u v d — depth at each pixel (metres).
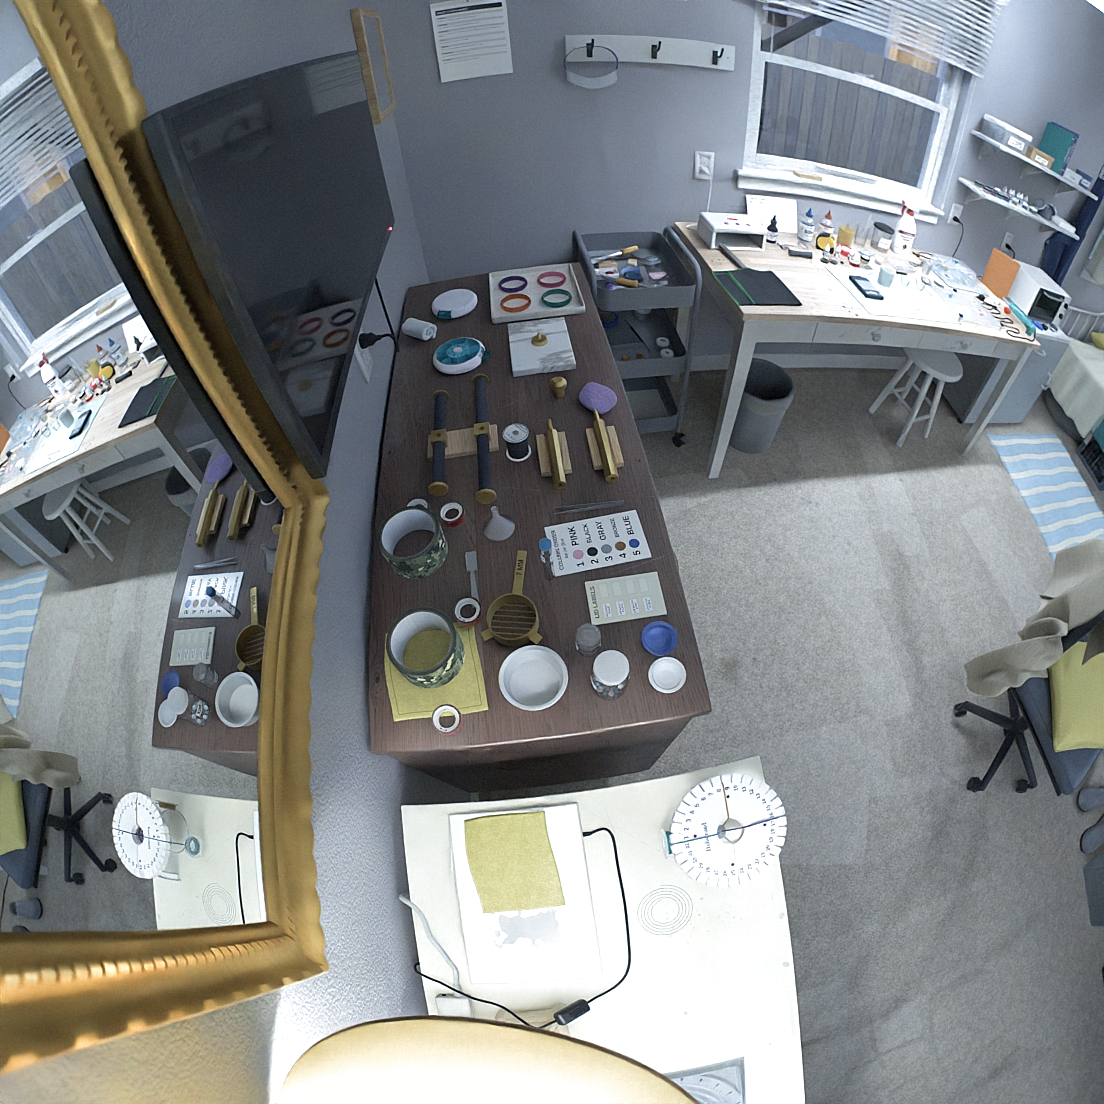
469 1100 0.153
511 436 0.888
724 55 0.992
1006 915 0.907
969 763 1.248
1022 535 1.690
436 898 0.621
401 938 0.589
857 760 1.330
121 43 0.146
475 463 0.927
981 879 1.014
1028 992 0.705
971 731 1.306
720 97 1.147
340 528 0.732
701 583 1.690
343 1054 0.193
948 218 1.441
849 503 1.825
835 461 1.936
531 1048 0.212
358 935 0.472
